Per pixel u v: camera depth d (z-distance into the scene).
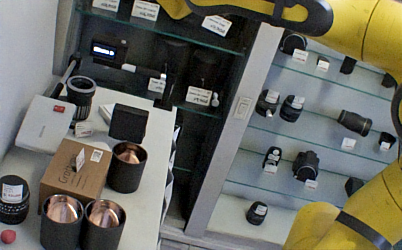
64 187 1.007
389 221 0.721
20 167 1.154
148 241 1.082
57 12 1.545
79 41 1.933
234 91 1.713
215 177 1.856
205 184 1.875
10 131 1.178
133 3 1.712
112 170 1.165
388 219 0.721
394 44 0.694
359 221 0.745
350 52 0.751
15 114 1.196
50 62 1.459
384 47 0.704
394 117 0.663
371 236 0.730
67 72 1.418
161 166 1.318
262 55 1.597
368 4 0.716
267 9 0.748
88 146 1.143
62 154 1.092
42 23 1.277
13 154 1.184
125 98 1.549
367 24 0.712
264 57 1.601
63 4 1.531
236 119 1.724
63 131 1.170
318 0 0.717
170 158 1.466
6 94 1.094
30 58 1.235
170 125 1.494
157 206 1.185
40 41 1.297
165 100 1.548
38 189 1.113
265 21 0.758
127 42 1.459
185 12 1.008
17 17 1.057
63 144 1.122
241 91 1.668
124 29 1.894
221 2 0.776
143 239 1.083
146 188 1.228
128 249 1.045
